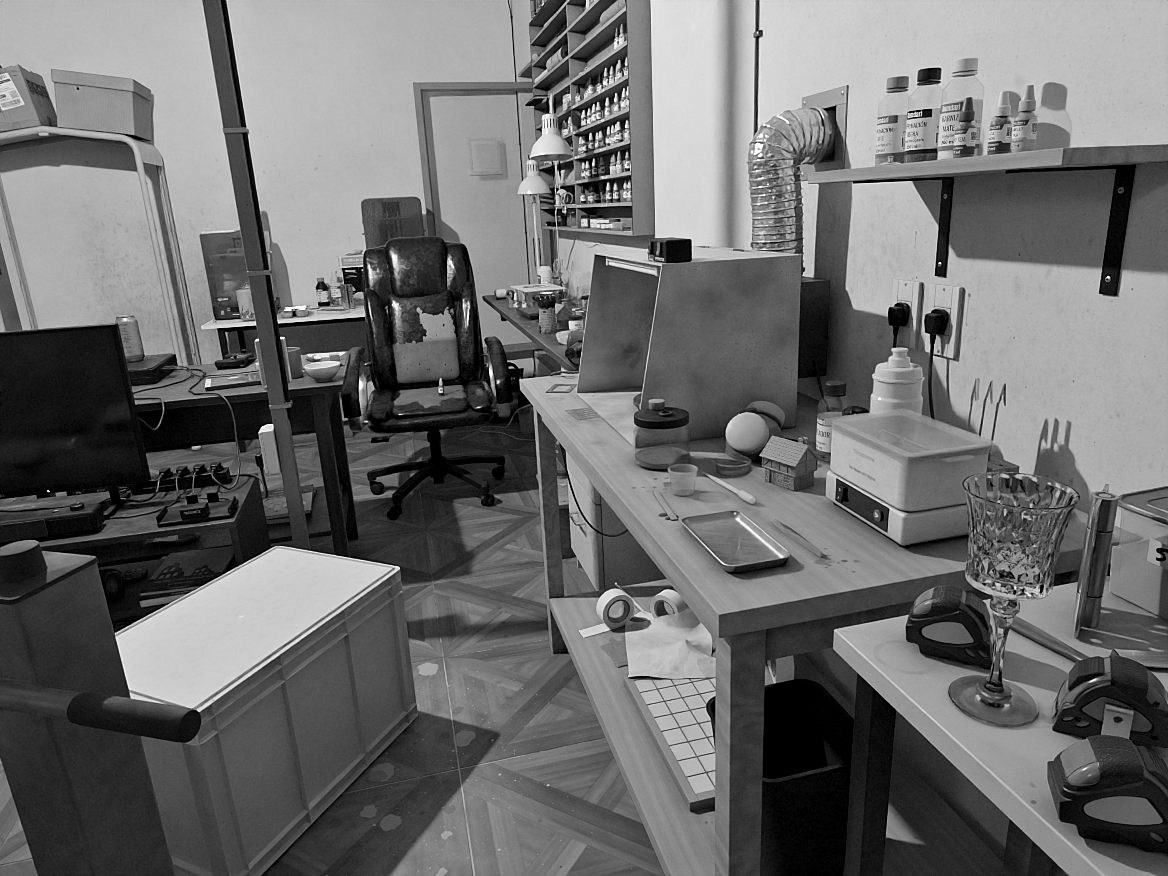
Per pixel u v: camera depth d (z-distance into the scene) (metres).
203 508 1.960
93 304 4.456
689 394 1.412
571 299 3.717
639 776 1.466
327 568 1.850
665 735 1.548
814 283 1.555
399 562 2.831
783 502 1.130
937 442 1.033
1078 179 1.016
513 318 3.168
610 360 1.831
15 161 4.179
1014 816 0.570
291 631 1.574
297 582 1.786
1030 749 0.612
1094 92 0.979
